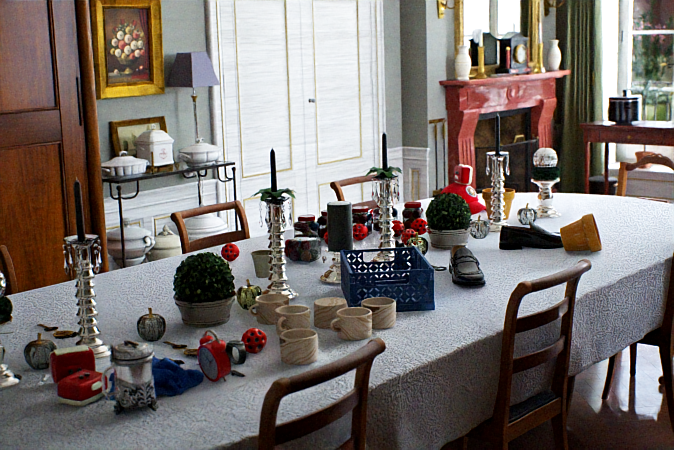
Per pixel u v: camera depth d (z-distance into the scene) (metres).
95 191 5.168
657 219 4.462
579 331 3.303
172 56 6.263
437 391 2.725
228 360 2.544
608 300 3.431
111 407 2.420
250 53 6.751
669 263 3.774
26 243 4.929
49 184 4.992
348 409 2.375
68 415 2.377
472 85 7.921
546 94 8.868
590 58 9.000
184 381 2.534
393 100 7.917
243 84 6.733
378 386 2.529
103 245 5.227
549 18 9.045
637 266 3.621
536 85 8.728
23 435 2.266
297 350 2.669
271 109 6.946
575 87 9.097
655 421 4.176
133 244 5.763
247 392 2.489
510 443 4.002
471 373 2.851
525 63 8.420
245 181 6.827
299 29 7.068
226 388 2.522
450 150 8.068
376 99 7.734
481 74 8.053
